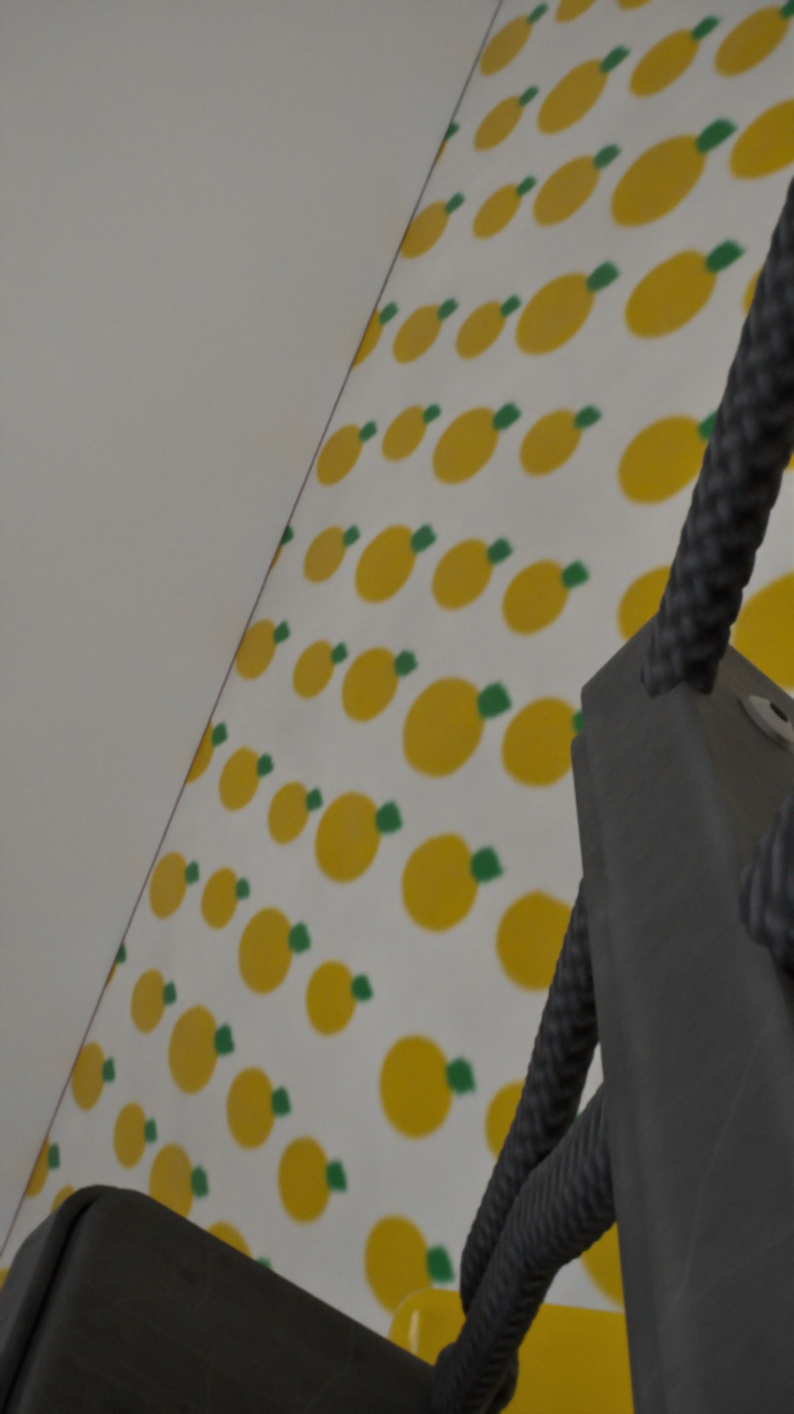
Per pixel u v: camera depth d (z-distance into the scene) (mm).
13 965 402
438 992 283
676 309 293
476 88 417
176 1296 68
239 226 393
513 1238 55
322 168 403
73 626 391
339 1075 302
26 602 382
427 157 422
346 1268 277
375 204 415
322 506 407
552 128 367
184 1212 337
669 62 329
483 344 359
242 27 380
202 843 398
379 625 354
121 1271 67
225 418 403
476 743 301
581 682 278
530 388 332
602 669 52
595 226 332
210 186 385
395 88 410
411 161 419
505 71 404
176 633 409
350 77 402
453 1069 270
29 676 387
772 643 237
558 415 318
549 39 387
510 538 317
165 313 386
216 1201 327
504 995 265
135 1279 67
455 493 345
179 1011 375
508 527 319
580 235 336
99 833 409
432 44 414
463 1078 267
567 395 317
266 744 385
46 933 406
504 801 286
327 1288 280
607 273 320
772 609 240
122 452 388
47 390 372
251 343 403
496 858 282
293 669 387
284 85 391
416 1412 73
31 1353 62
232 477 409
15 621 381
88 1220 68
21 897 399
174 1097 361
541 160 366
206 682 418
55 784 398
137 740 410
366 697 348
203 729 421
